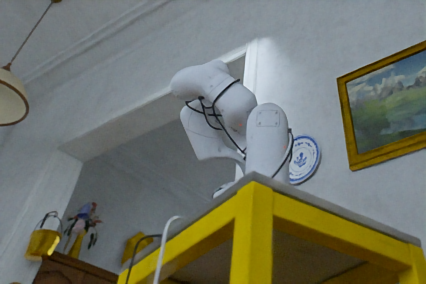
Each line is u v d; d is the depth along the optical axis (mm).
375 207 1637
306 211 618
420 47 1980
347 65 2230
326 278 821
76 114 3797
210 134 1193
